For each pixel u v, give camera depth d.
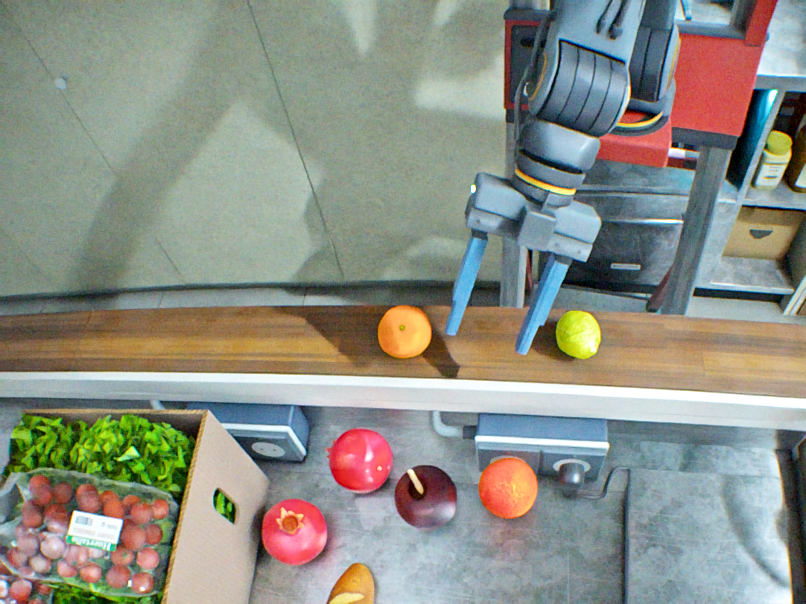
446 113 1.468
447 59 1.325
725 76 0.921
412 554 0.893
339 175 1.702
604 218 1.664
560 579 0.849
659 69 0.813
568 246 0.614
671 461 0.892
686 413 0.786
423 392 0.828
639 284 2.029
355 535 0.916
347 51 1.332
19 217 1.956
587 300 1.859
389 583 0.881
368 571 0.867
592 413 0.821
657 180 1.604
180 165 1.708
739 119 0.966
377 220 1.856
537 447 0.836
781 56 1.230
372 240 1.941
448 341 0.838
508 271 1.397
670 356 0.783
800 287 1.824
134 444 0.720
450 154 1.589
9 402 1.066
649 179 1.608
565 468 0.848
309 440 0.990
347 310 0.883
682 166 1.152
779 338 0.772
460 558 0.881
